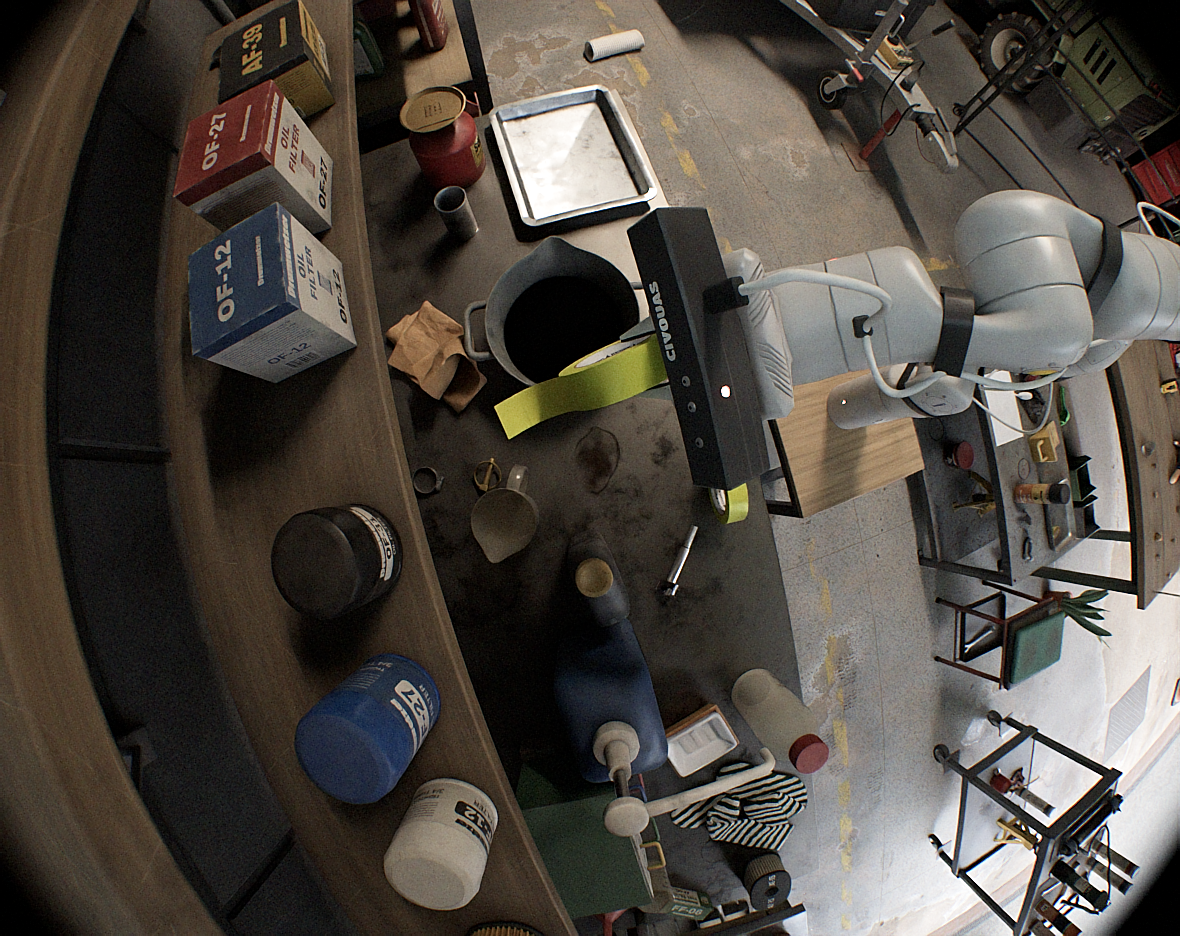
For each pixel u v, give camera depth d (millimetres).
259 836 272
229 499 323
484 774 316
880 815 1546
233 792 271
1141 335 138
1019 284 150
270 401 326
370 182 745
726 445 183
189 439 325
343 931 293
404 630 320
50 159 58
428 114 583
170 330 329
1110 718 1545
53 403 203
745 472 189
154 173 307
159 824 189
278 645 319
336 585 247
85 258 229
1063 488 885
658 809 332
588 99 740
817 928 1516
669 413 728
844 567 1593
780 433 798
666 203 742
